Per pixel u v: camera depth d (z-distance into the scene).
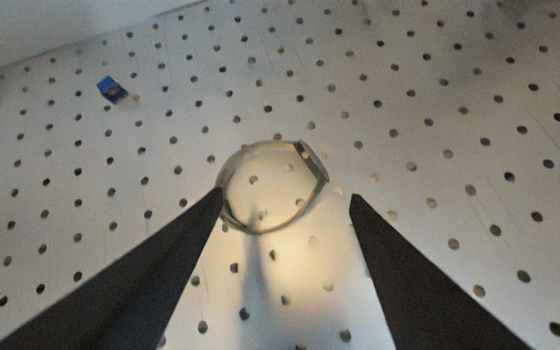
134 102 0.190
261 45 0.195
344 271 0.133
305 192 0.151
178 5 0.218
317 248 0.139
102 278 0.052
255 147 0.149
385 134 0.158
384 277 0.068
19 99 0.205
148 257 0.060
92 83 0.201
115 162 0.173
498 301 0.121
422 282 0.055
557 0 0.178
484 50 0.171
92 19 0.207
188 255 0.075
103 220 0.159
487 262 0.127
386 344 0.120
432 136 0.154
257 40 0.197
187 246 0.074
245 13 0.209
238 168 0.161
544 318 0.117
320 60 0.184
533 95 0.156
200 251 0.085
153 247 0.064
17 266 0.155
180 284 0.070
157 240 0.067
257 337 0.127
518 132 0.149
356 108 0.167
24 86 0.209
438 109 0.160
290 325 0.128
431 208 0.139
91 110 0.192
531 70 0.162
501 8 0.182
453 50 0.174
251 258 0.141
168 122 0.180
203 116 0.178
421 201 0.141
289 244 0.141
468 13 0.186
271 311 0.131
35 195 0.171
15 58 0.217
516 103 0.155
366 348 0.121
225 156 0.165
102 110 0.191
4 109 0.203
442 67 0.170
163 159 0.170
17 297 0.148
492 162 0.144
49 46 0.216
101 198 0.165
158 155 0.171
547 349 0.113
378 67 0.176
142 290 0.052
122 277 0.053
